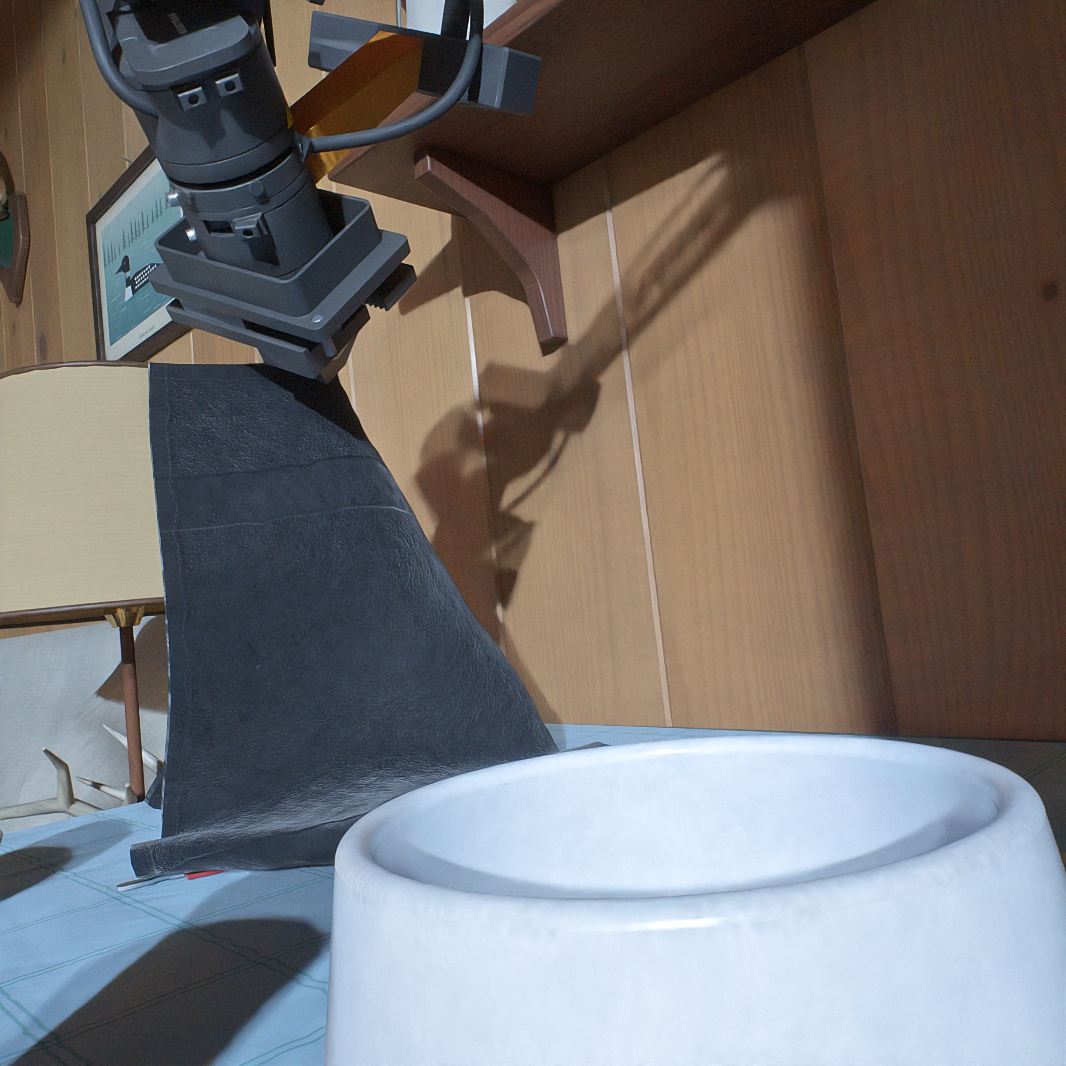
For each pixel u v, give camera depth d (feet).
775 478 2.097
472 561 2.884
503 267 2.747
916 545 1.867
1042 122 1.681
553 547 2.621
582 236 2.512
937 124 1.817
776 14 1.902
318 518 1.519
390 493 1.596
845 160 1.958
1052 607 1.687
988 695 1.772
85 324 5.392
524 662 2.720
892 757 0.389
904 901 0.227
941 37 1.808
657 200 2.324
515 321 2.714
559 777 0.448
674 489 2.306
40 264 5.986
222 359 4.111
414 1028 0.248
